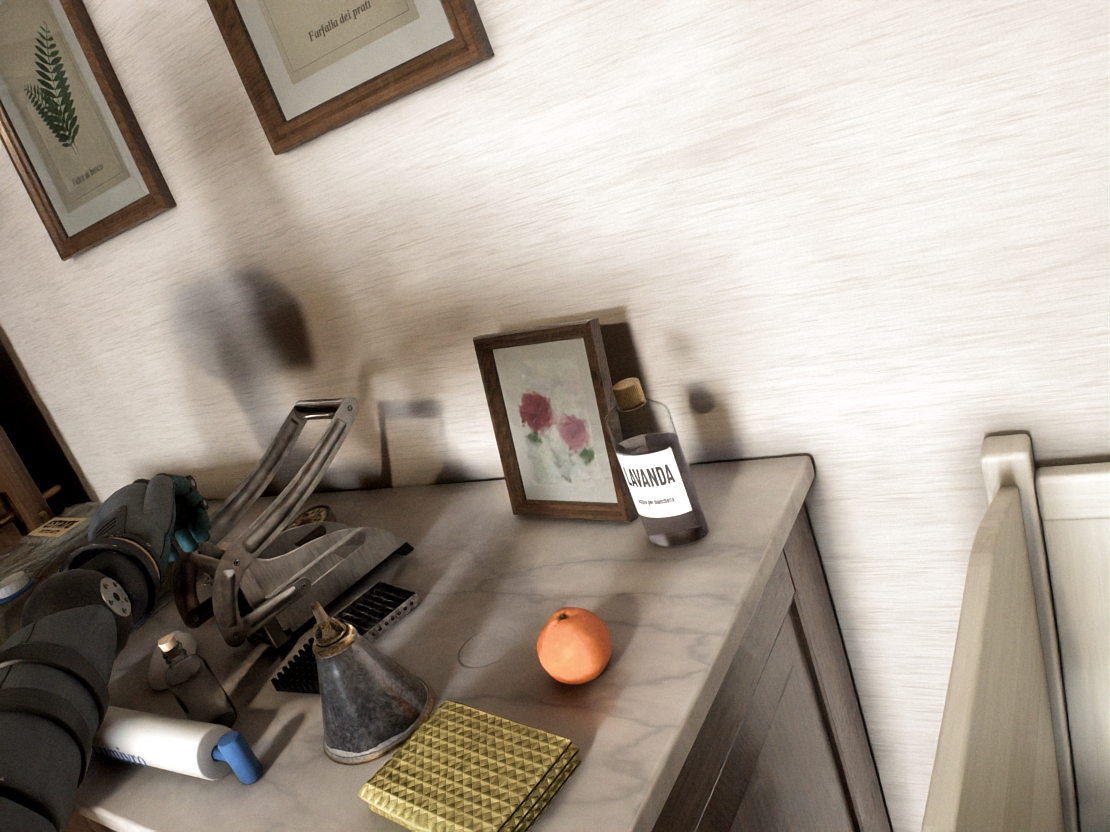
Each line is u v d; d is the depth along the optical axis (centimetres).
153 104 105.5
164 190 110.9
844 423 79.9
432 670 72.3
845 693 90.6
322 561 87.4
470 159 86.5
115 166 114.0
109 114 109.7
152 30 99.6
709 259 78.9
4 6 110.1
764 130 70.9
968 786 40.9
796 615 81.7
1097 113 58.1
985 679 47.3
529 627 73.0
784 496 77.2
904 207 68.2
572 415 85.2
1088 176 60.3
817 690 84.8
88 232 123.0
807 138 69.4
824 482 84.0
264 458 92.7
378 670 65.4
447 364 101.5
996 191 64.1
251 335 117.2
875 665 91.4
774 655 76.7
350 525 109.1
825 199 71.1
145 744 70.1
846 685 91.1
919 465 78.1
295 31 88.7
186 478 66.8
